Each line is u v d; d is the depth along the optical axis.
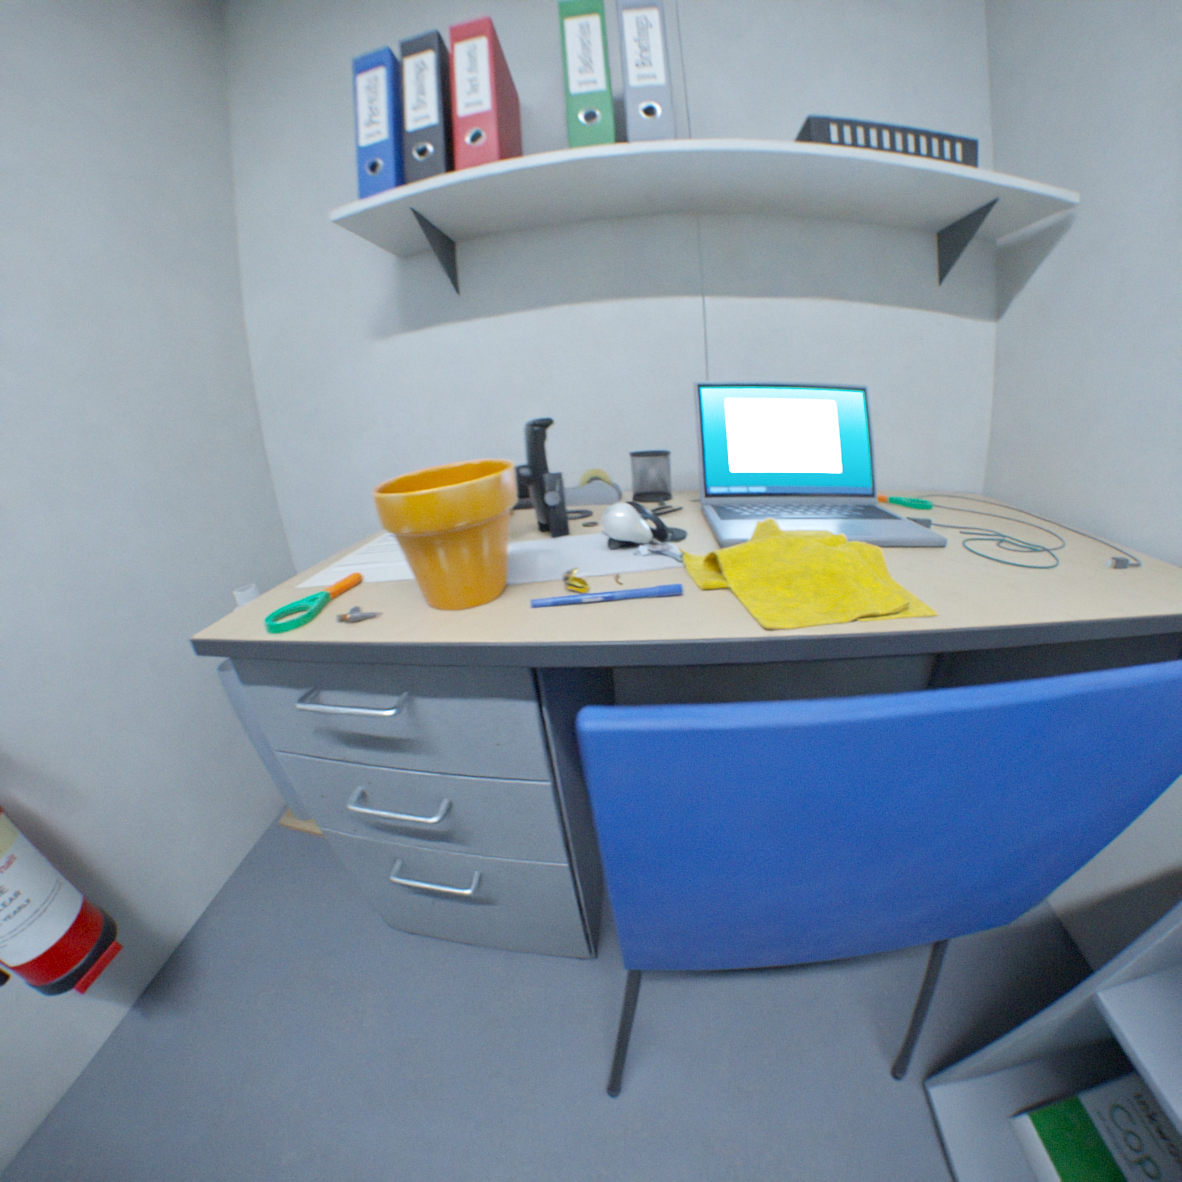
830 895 0.224
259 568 1.024
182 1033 0.456
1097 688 0.128
